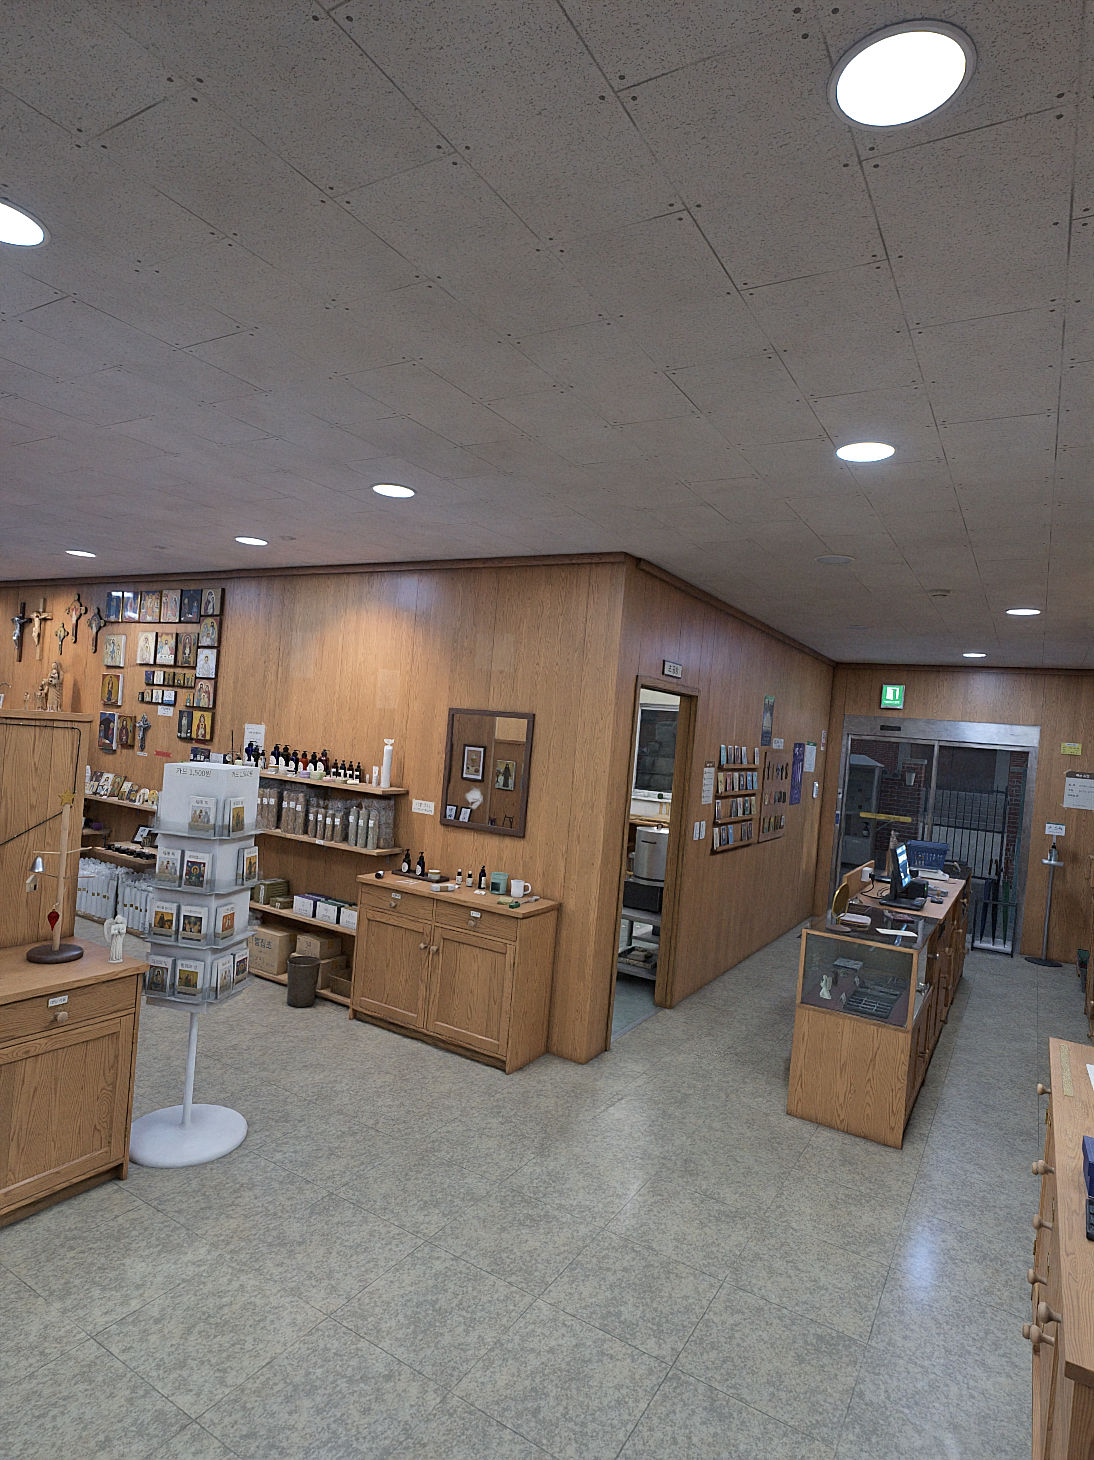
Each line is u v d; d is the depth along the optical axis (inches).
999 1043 206.98
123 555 225.75
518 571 184.84
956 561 155.12
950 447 99.21
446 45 46.28
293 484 139.80
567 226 61.97
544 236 63.47
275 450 122.05
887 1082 147.83
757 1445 82.02
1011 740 312.06
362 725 208.10
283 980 204.90
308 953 203.10
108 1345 87.83
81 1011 110.57
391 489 137.23
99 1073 113.82
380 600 206.26
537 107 50.34
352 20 45.13
